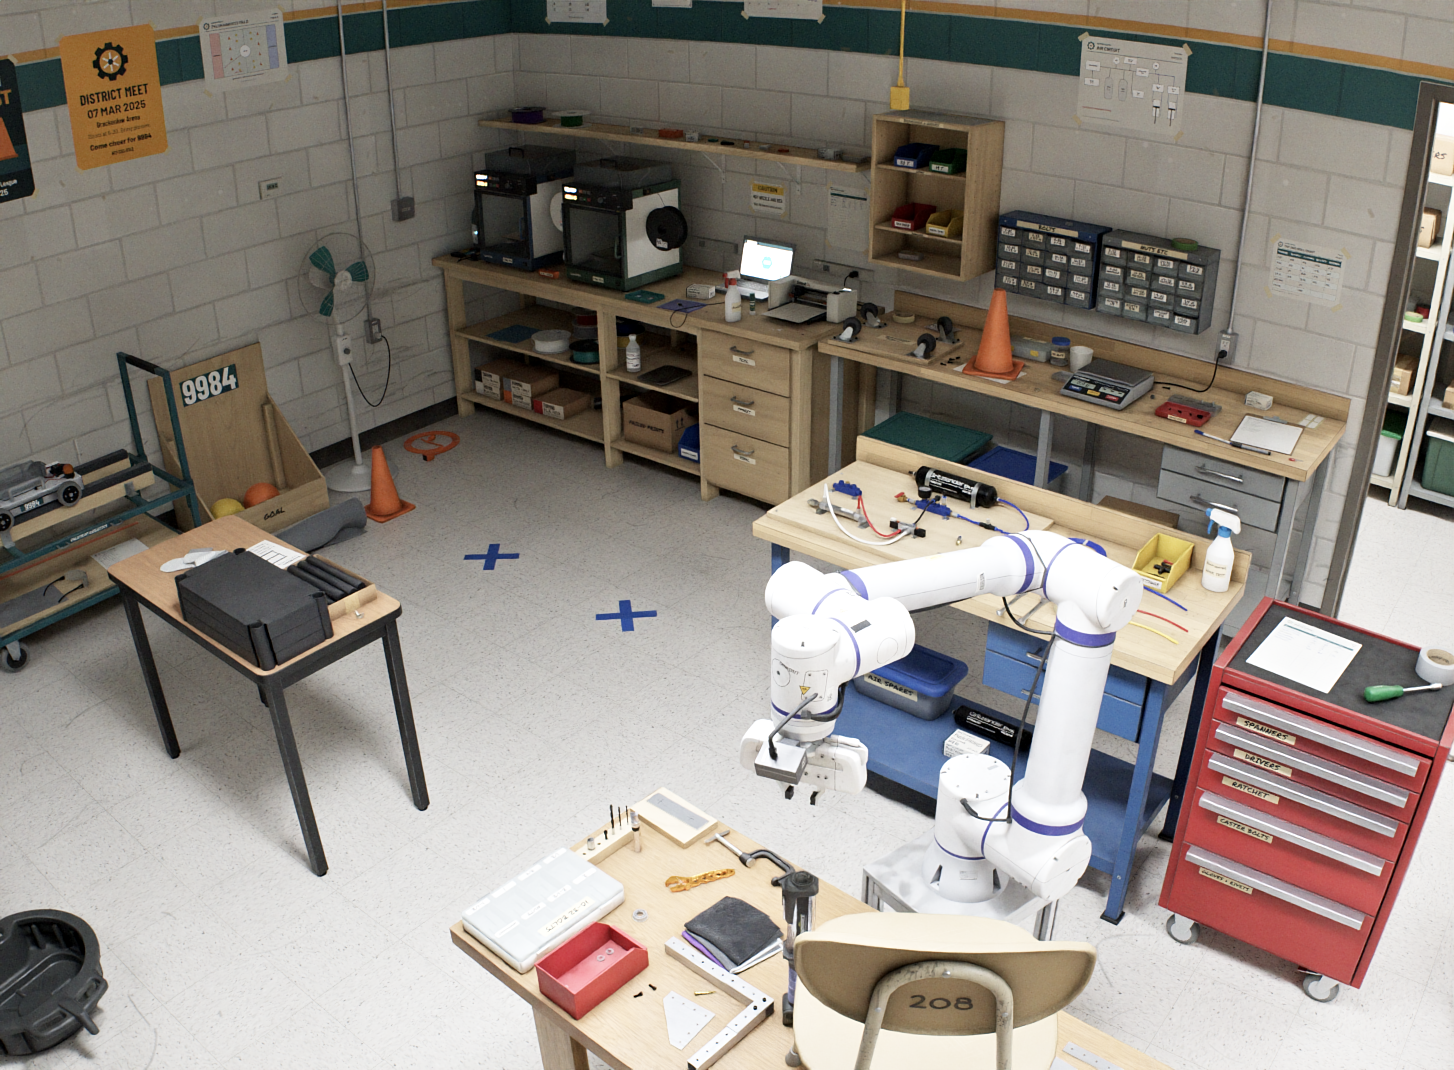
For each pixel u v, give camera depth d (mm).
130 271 4858
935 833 2683
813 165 5046
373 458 5468
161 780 3830
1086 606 2209
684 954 2278
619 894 2409
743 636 4712
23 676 4327
